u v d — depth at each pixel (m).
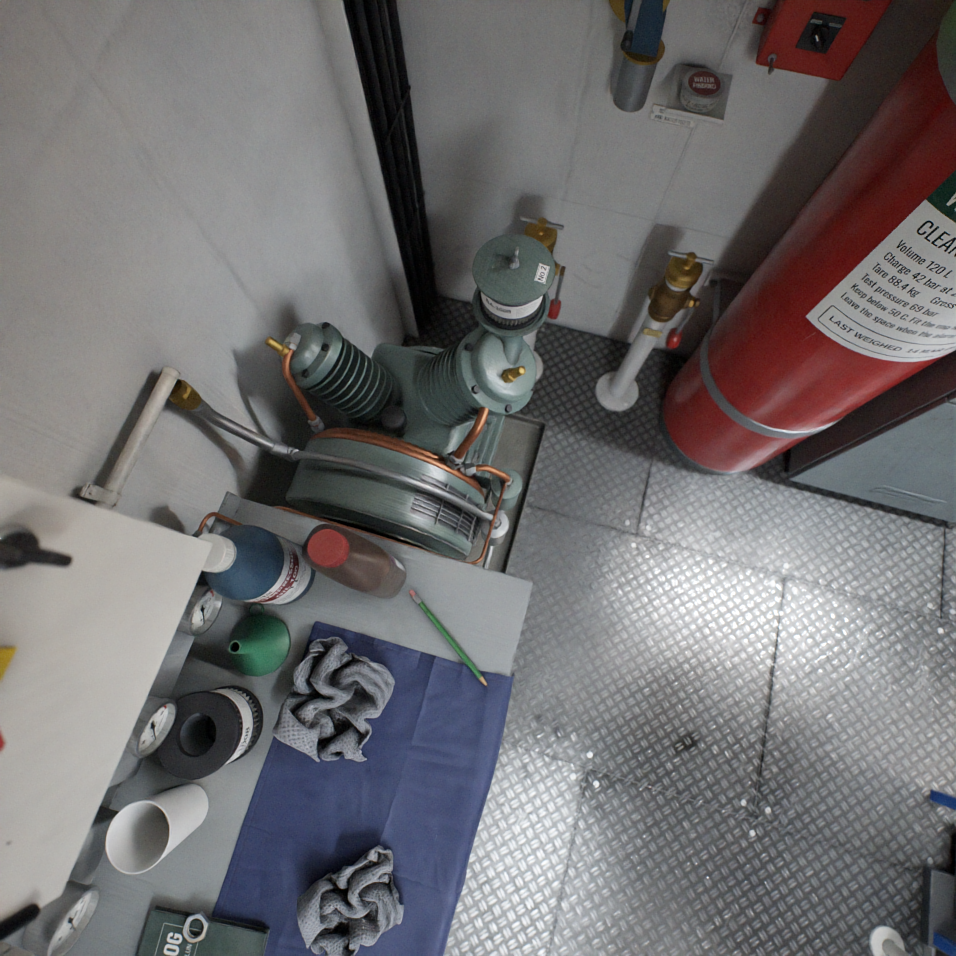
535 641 1.608
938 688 1.569
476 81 1.144
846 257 0.879
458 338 1.900
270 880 0.662
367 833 0.676
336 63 0.990
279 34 0.830
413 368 1.089
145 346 0.735
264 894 0.658
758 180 1.177
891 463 1.405
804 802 1.486
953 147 0.678
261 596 0.636
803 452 1.630
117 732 0.430
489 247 0.750
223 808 0.685
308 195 1.035
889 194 0.776
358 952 0.641
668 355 1.880
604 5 0.946
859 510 1.721
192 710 0.644
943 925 1.379
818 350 1.036
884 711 1.552
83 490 0.669
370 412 1.022
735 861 1.447
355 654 0.737
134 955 0.641
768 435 1.363
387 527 0.945
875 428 1.312
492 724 0.710
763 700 1.561
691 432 1.582
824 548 1.687
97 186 0.602
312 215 1.070
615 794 1.492
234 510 0.788
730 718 1.547
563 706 1.557
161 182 0.687
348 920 0.643
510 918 1.411
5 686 0.315
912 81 0.730
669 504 1.727
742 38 0.935
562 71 1.074
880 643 1.605
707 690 1.569
